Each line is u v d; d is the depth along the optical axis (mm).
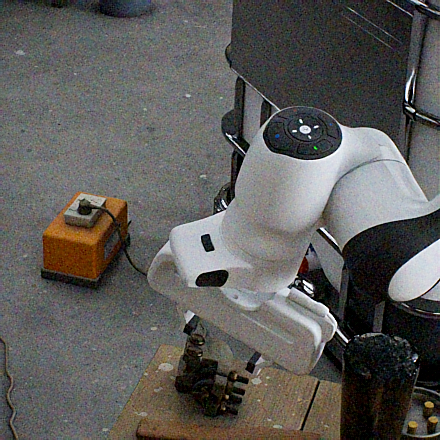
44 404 2502
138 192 3339
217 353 1276
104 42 4324
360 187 1049
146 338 2732
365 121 2296
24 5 4646
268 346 1173
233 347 2717
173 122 3749
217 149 3597
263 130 1027
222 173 3462
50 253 2888
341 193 1060
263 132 1032
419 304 2322
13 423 2440
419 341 2394
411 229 1006
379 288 1027
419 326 2375
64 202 3270
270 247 1069
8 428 2425
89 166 3464
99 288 2905
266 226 1049
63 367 2619
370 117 2275
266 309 1144
